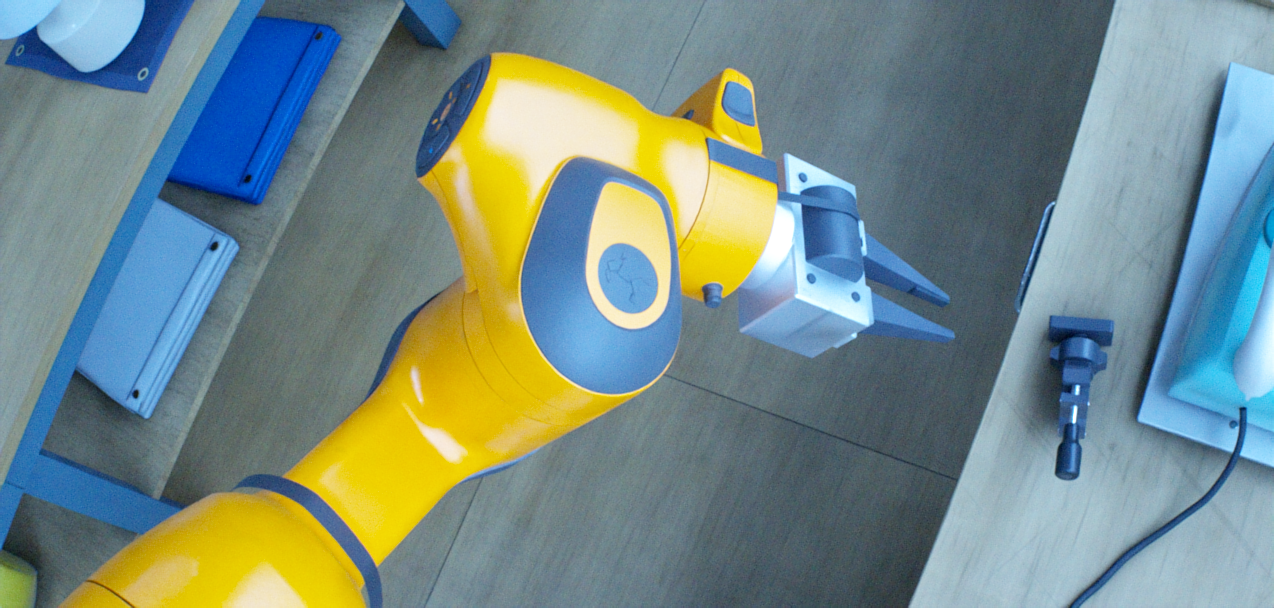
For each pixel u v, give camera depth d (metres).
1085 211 0.902
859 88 2.009
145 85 1.685
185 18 1.712
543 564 1.886
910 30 2.018
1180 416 0.804
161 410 2.003
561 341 0.520
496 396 0.556
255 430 2.154
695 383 1.915
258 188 2.071
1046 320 0.882
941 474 1.740
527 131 0.552
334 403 2.117
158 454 1.972
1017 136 1.888
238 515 0.411
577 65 2.210
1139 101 0.918
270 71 2.142
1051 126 1.874
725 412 1.882
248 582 0.387
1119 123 0.917
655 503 1.865
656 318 0.539
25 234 1.671
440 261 2.151
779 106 2.045
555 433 0.584
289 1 2.262
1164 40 0.928
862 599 1.711
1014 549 0.831
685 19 2.172
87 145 1.688
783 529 1.786
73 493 1.765
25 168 1.729
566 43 2.237
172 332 1.998
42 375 1.577
